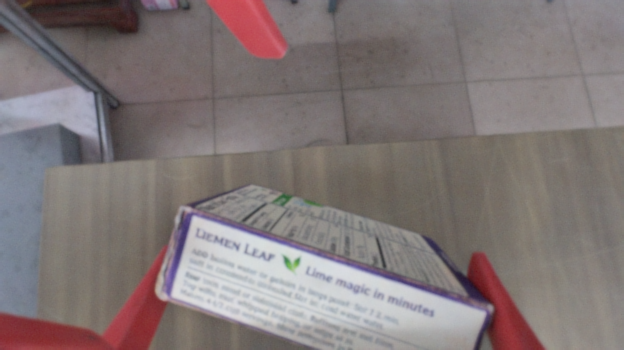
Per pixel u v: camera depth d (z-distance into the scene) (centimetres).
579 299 29.7
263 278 10.4
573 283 30.0
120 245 29.6
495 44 145.5
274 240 10.3
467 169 31.7
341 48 143.2
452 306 10.0
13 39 140.3
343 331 10.3
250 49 9.8
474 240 30.5
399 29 145.6
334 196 30.9
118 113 135.1
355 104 138.4
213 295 10.5
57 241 29.5
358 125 136.7
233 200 12.8
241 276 10.5
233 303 10.5
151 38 141.9
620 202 31.5
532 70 143.5
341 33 144.5
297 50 142.5
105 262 29.3
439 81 141.4
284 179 31.1
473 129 137.6
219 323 28.6
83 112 119.2
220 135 134.4
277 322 10.4
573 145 32.5
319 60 141.8
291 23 144.9
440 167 31.7
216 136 134.3
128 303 10.1
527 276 30.0
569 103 141.0
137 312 10.0
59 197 30.3
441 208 31.0
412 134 136.5
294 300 10.3
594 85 143.0
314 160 31.5
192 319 28.6
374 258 10.9
